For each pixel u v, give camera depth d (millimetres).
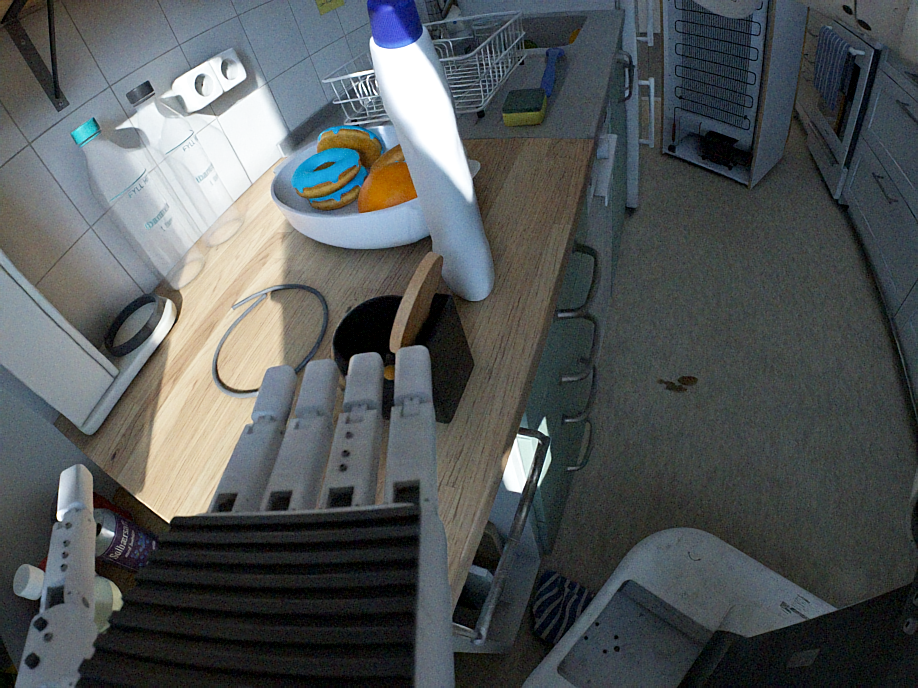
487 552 938
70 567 98
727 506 1009
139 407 448
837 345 1193
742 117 1612
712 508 1019
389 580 82
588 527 1085
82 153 460
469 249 382
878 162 1167
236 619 74
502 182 557
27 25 333
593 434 892
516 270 443
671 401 1255
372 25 261
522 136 635
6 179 370
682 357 1340
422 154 313
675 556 665
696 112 1818
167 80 553
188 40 563
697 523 1007
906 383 1023
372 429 151
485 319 411
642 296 1541
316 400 167
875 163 1190
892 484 867
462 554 280
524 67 887
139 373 490
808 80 1747
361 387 170
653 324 1451
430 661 70
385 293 466
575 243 586
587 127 617
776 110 1574
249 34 670
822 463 986
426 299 296
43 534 456
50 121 405
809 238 1520
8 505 409
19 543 419
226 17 613
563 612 920
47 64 376
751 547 920
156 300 527
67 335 397
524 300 415
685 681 368
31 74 361
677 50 1668
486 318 411
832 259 1421
